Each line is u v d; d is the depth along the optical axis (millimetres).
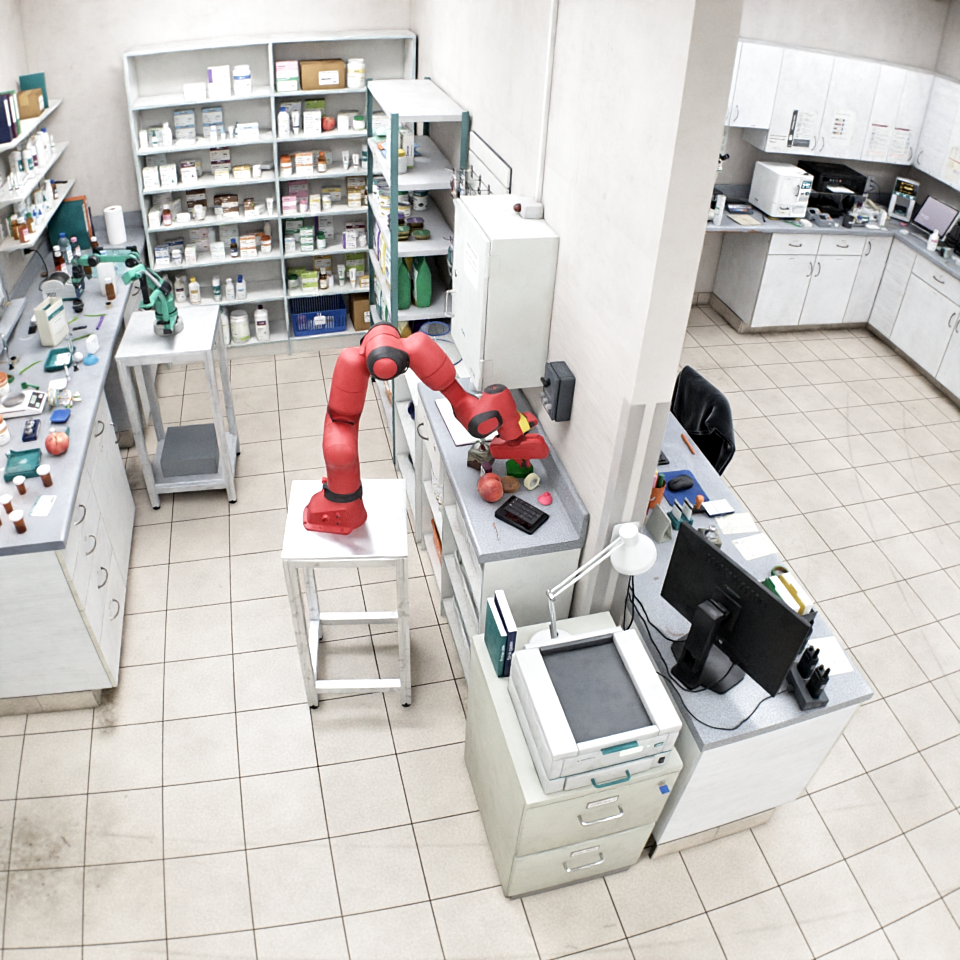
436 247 3565
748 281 5509
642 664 2080
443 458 2791
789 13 4740
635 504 2368
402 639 2747
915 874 2428
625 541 2154
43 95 3655
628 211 1894
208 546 3640
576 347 2370
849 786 2750
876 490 4276
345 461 2331
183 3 3841
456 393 2473
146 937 2158
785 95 4793
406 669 2855
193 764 2710
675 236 1761
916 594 3610
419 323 4045
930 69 5227
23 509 2445
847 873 2453
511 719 2157
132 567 3489
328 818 2593
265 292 4873
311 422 4497
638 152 1791
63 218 4100
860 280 5574
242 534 3723
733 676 2239
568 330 2419
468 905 2369
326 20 4135
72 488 2551
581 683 2051
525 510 2540
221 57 4084
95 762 2659
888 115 5056
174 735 2801
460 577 3034
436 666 3175
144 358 3306
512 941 2273
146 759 2701
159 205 4442
